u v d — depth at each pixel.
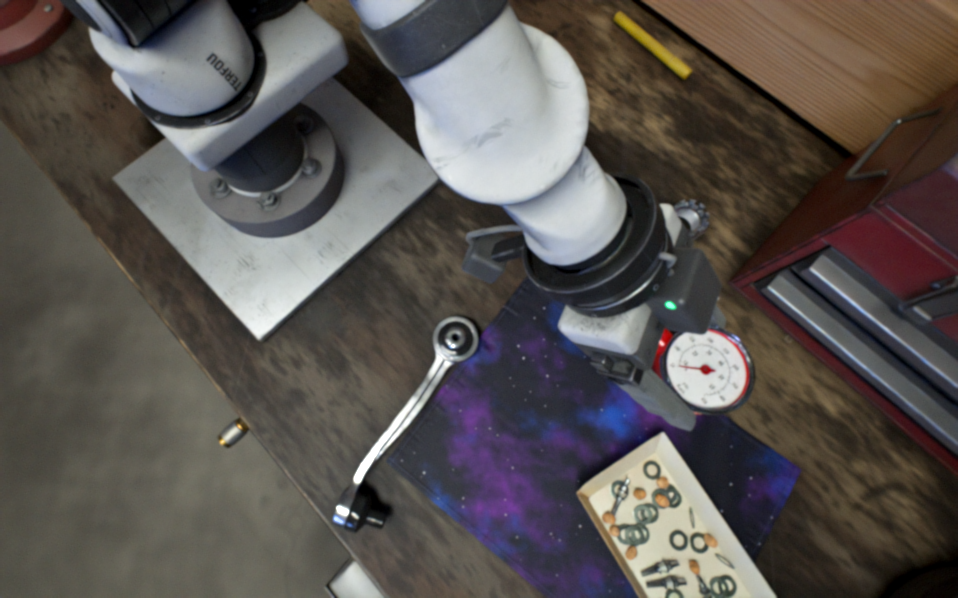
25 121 0.631
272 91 0.417
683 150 0.623
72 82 0.650
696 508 0.489
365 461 0.486
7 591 1.268
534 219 0.193
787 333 0.550
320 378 0.534
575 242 0.197
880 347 0.461
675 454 0.485
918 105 0.522
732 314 0.558
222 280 0.553
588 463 0.507
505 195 0.165
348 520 0.458
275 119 0.442
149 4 0.312
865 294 0.425
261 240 0.568
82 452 1.372
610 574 0.477
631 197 0.224
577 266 0.216
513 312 0.556
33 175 1.635
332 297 0.562
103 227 0.587
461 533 0.488
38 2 0.654
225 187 0.532
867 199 0.386
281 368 0.537
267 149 0.476
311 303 0.559
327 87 0.633
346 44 0.671
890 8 0.482
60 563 1.288
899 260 0.382
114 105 0.639
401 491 0.500
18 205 1.602
